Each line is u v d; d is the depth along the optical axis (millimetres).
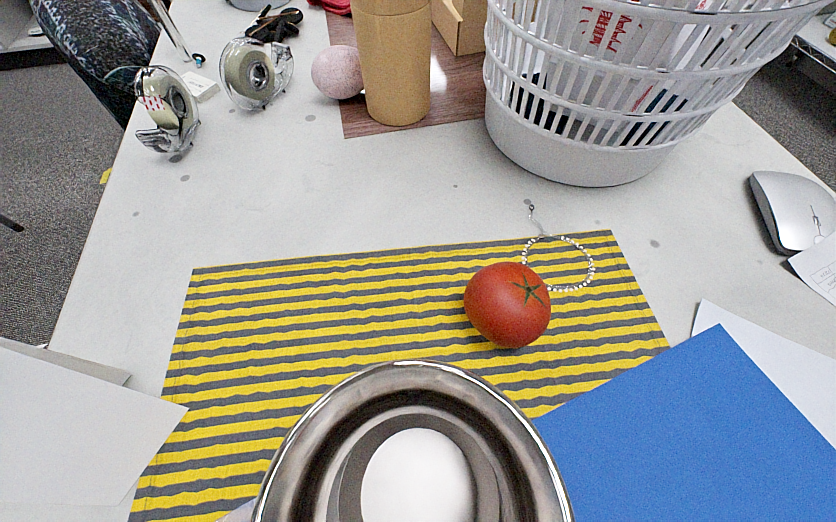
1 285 1144
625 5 207
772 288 297
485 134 407
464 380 130
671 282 302
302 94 454
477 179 370
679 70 233
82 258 324
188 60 496
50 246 1224
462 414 136
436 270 310
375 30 325
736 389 254
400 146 398
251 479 229
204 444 240
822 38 1417
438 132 410
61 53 816
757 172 352
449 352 271
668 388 254
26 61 1814
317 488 127
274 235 334
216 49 516
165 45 524
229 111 437
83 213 1302
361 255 320
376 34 328
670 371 260
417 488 222
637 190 358
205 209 353
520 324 230
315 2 577
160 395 258
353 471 220
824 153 1415
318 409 124
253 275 310
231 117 431
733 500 218
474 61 487
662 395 251
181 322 287
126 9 820
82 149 1490
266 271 312
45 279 1153
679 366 262
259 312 291
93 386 198
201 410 251
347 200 357
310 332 281
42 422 181
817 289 296
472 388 129
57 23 737
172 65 495
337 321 286
